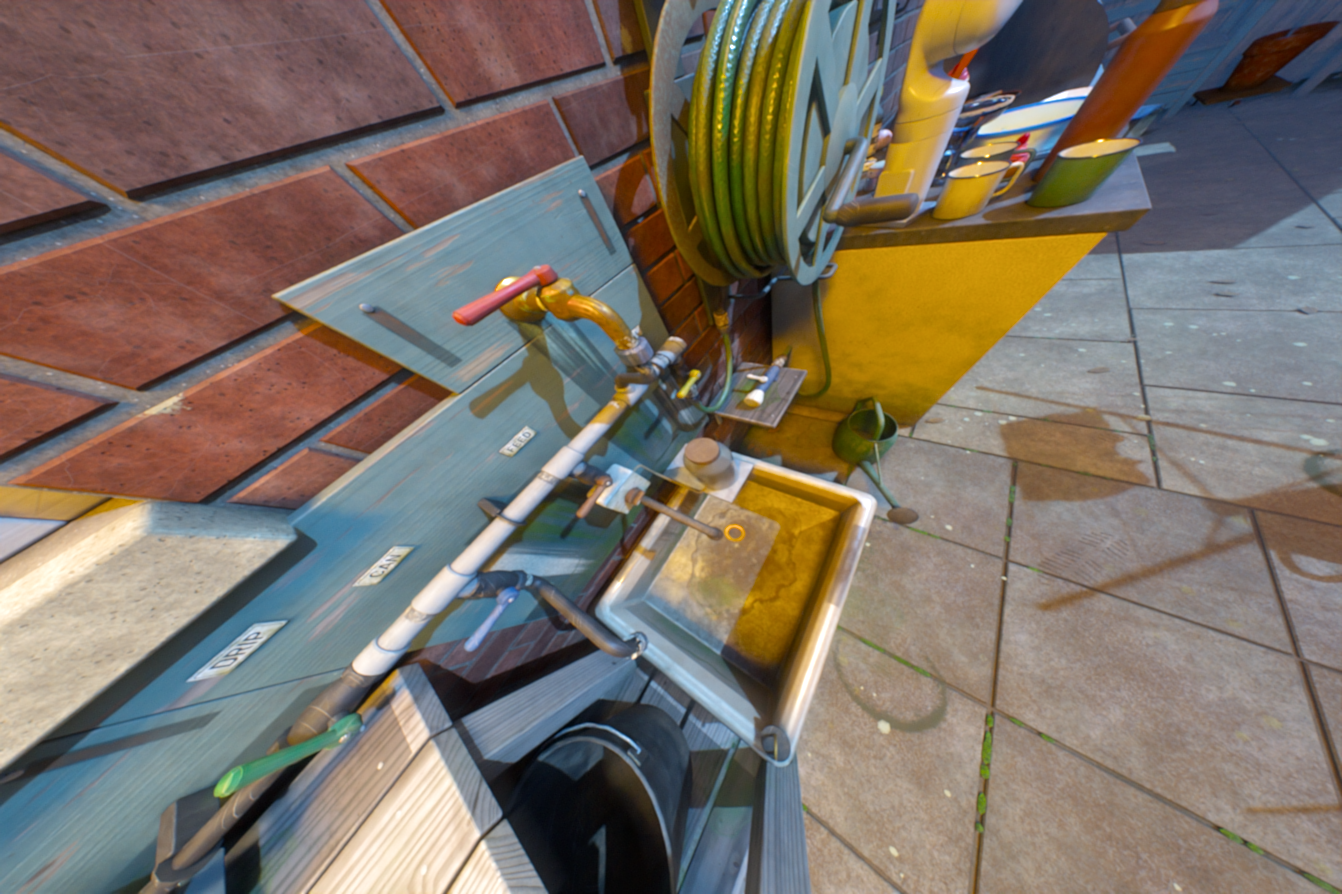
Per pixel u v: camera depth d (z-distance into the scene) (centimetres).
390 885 23.1
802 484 70.0
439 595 28.4
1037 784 59.2
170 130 14.9
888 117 127.9
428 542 31.6
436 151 22.6
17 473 15.2
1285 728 56.0
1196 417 92.2
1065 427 100.5
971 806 59.6
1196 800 53.9
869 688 73.8
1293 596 65.5
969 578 82.1
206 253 16.9
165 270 16.1
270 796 30.1
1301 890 47.0
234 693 23.5
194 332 17.5
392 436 27.1
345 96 18.6
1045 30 73.9
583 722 64.0
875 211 30.4
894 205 29.4
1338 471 76.1
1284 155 158.6
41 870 19.1
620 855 48.3
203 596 19.1
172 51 14.3
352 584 27.3
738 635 68.0
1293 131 169.8
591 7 27.5
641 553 68.7
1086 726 61.9
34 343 14.3
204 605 19.2
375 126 20.0
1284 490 76.5
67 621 15.6
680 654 57.8
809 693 46.7
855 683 75.1
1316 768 52.8
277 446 21.6
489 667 50.3
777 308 91.0
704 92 27.1
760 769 51.6
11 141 12.6
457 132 23.1
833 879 58.5
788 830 39.1
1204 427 89.9
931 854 57.4
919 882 55.9
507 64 24.1
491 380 30.6
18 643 14.7
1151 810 54.4
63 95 12.9
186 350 17.5
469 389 29.2
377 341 22.6
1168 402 97.0
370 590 28.8
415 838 24.4
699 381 74.4
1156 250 140.2
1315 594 64.8
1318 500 73.7
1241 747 55.9
